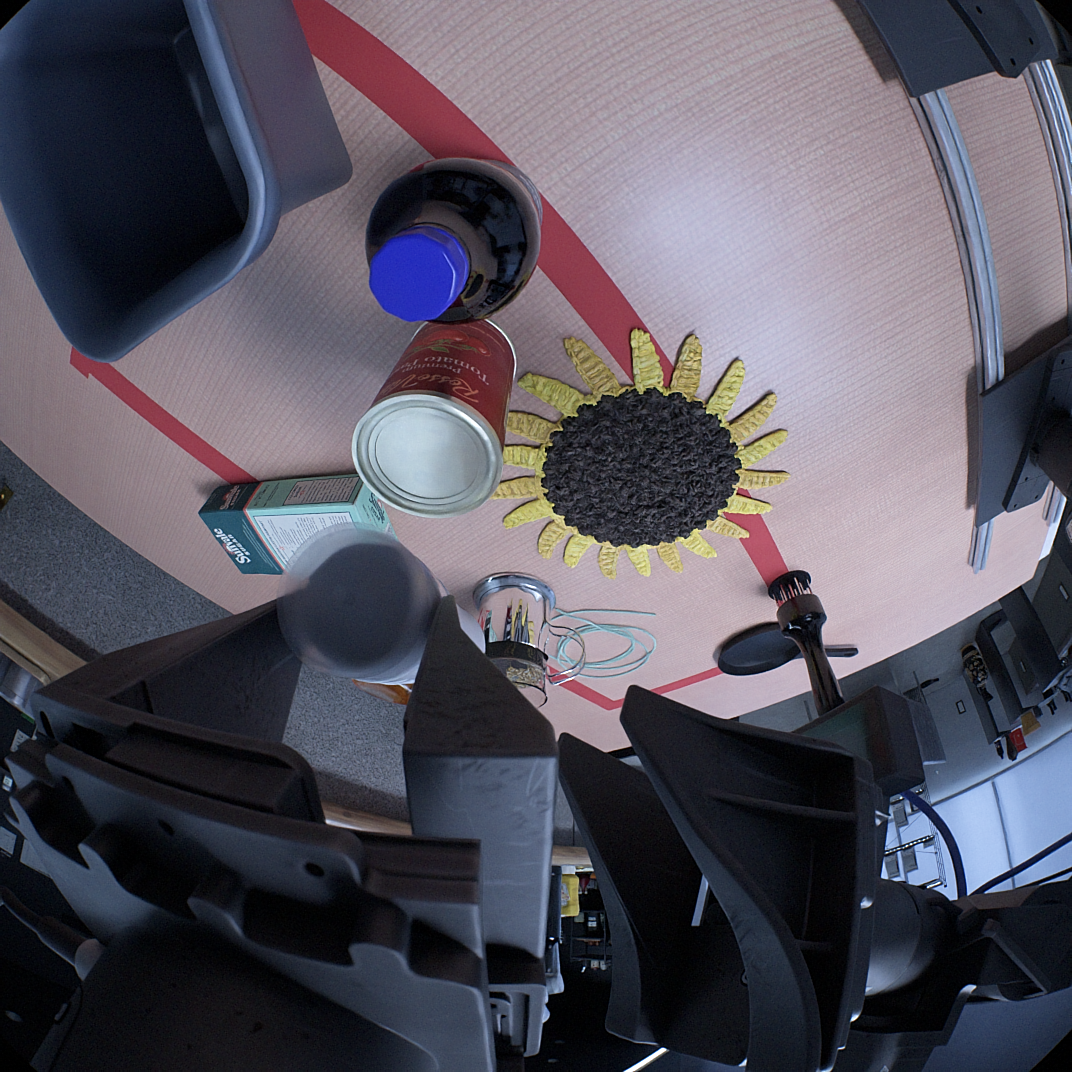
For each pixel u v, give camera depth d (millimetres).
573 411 303
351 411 309
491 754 52
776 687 656
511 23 128
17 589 360
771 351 263
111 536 528
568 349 270
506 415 226
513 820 54
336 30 121
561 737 149
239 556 377
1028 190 119
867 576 438
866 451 314
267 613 101
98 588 482
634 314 254
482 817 53
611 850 126
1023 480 271
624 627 504
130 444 322
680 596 465
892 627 528
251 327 255
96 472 346
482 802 53
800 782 111
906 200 167
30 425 290
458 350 214
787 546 403
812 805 106
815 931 72
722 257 221
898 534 385
